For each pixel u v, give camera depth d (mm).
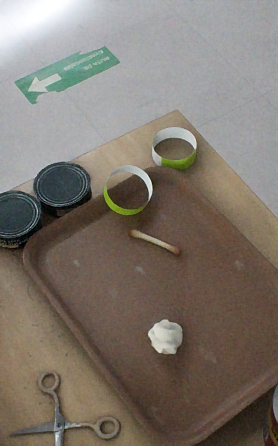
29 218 1000
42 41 2377
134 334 918
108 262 984
